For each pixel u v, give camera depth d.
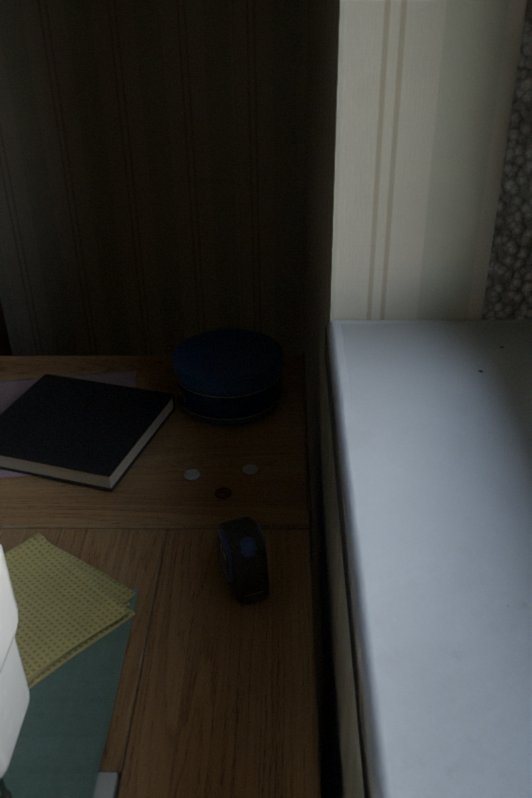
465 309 0.776
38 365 1.188
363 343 0.741
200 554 0.832
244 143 1.628
